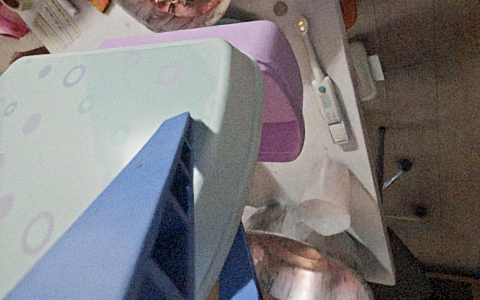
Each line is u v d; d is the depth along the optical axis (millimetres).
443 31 909
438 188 1329
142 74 102
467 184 1251
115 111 98
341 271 741
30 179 98
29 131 112
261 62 123
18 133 114
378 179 988
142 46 110
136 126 90
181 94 90
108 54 117
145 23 383
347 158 508
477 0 826
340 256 539
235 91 87
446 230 1490
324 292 755
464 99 1020
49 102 116
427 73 1012
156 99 93
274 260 842
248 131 88
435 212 1437
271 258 842
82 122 102
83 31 566
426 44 953
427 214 1468
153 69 101
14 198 96
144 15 385
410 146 1239
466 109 1040
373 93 1011
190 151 61
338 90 425
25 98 125
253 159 87
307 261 821
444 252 1611
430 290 1092
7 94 133
